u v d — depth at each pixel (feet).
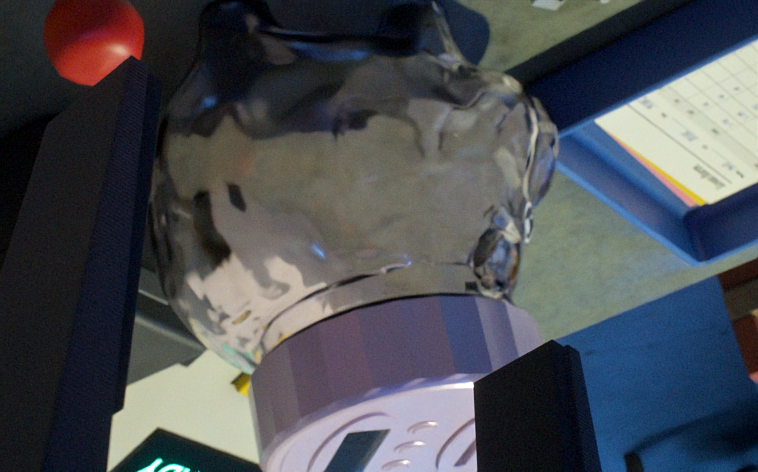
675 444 13.194
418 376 1.733
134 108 0.415
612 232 2.726
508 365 0.526
